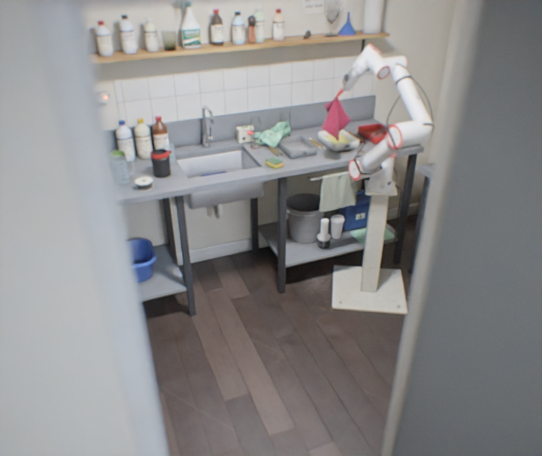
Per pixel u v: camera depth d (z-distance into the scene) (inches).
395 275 137.27
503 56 37.29
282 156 119.14
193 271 140.56
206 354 113.42
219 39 111.73
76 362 40.25
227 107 125.20
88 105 31.04
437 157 49.21
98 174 33.38
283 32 116.46
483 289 44.56
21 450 42.74
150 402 46.23
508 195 39.68
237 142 127.03
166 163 108.28
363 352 113.48
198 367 110.13
